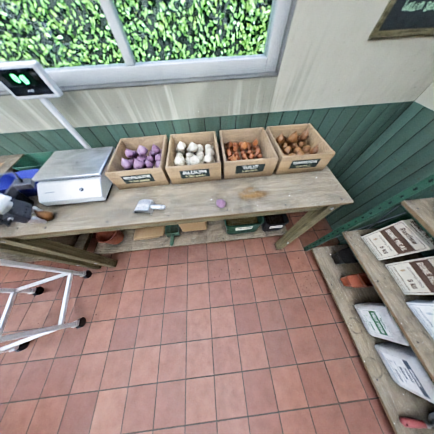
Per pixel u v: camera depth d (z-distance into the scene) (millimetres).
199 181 733
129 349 1020
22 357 1013
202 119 783
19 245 722
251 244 1412
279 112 792
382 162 988
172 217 625
